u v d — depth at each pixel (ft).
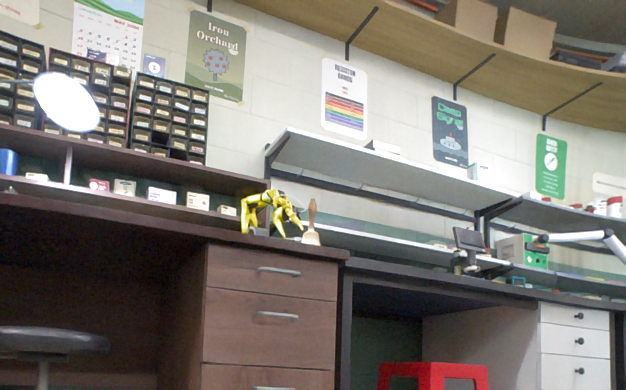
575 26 8.863
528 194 7.826
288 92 6.766
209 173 5.607
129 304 5.383
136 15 5.943
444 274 4.634
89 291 5.224
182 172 5.616
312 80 6.941
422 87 7.794
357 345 6.982
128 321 5.368
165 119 5.468
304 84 6.882
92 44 5.708
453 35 6.983
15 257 4.520
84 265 4.739
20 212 3.166
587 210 9.319
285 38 6.802
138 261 4.443
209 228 3.534
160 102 5.467
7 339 3.177
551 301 5.378
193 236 3.535
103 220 3.264
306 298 3.937
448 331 6.681
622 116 9.187
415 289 4.640
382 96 7.442
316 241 4.025
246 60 6.532
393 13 6.600
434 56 7.410
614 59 8.388
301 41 6.908
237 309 3.678
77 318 5.159
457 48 7.232
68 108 4.395
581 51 9.241
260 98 6.583
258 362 3.722
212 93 6.296
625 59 8.341
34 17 5.477
